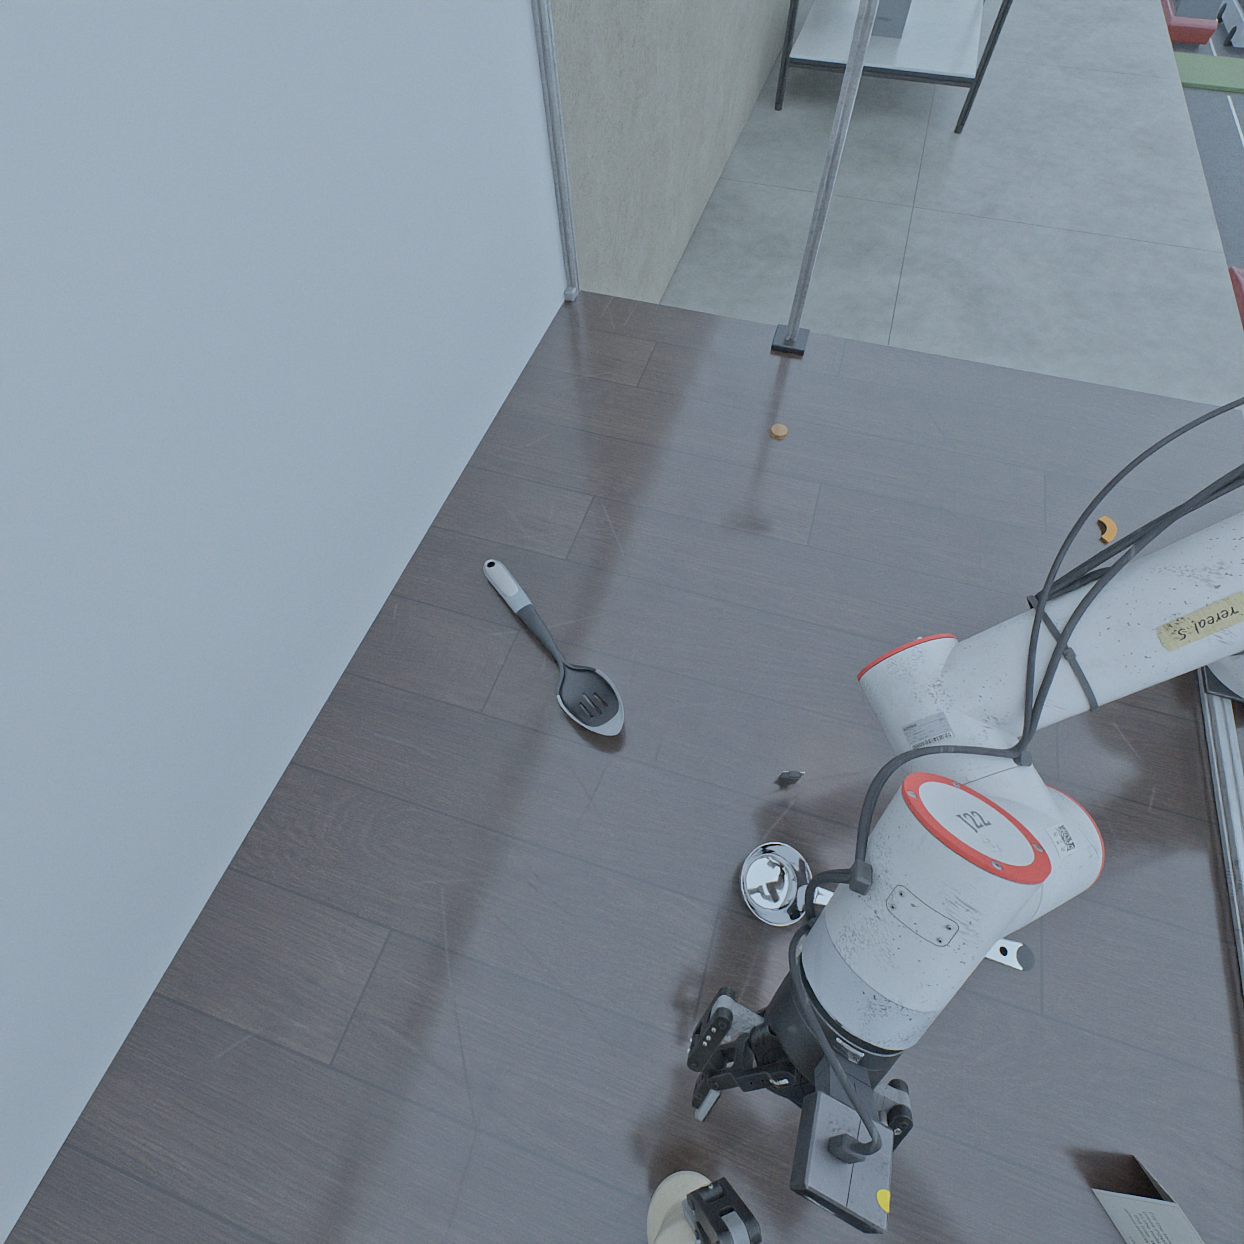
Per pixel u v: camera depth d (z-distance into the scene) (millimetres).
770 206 2882
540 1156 552
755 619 820
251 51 469
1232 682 729
